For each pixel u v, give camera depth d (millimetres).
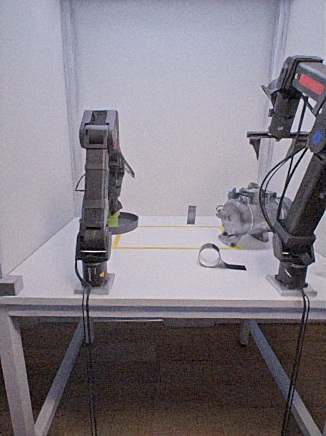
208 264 732
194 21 1065
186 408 1077
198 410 1069
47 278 651
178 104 1146
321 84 465
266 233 910
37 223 840
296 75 554
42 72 868
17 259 718
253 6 1050
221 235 923
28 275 665
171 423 1017
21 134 734
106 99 1142
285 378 980
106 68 1110
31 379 1205
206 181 1232
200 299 567
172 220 1196
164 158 1205
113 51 1094
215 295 581
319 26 834
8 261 674
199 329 1553
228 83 1123
